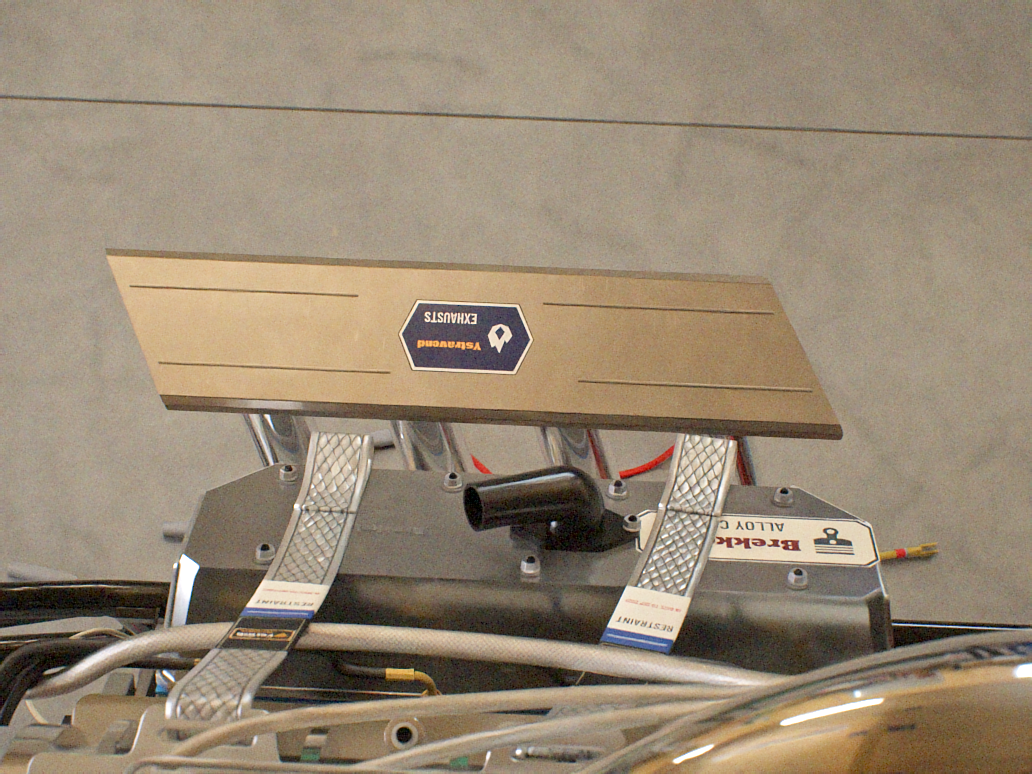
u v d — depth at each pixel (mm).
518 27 2390
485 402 1453
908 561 2179
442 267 1490
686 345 1465
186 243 2307
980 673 751
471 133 2347
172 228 2313
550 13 2395
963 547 2183
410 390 1457
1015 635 781
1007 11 2389
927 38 2379
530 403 1453
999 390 2239
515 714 1184
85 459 2226
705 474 1362
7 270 2299
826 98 2356
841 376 2247
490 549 1285
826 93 2358
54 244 2308
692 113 2352
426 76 2371
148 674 1495
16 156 2344
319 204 2320
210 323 1475
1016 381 2242
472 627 1267
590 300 1477
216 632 1156
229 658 1066
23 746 1025
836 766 732
